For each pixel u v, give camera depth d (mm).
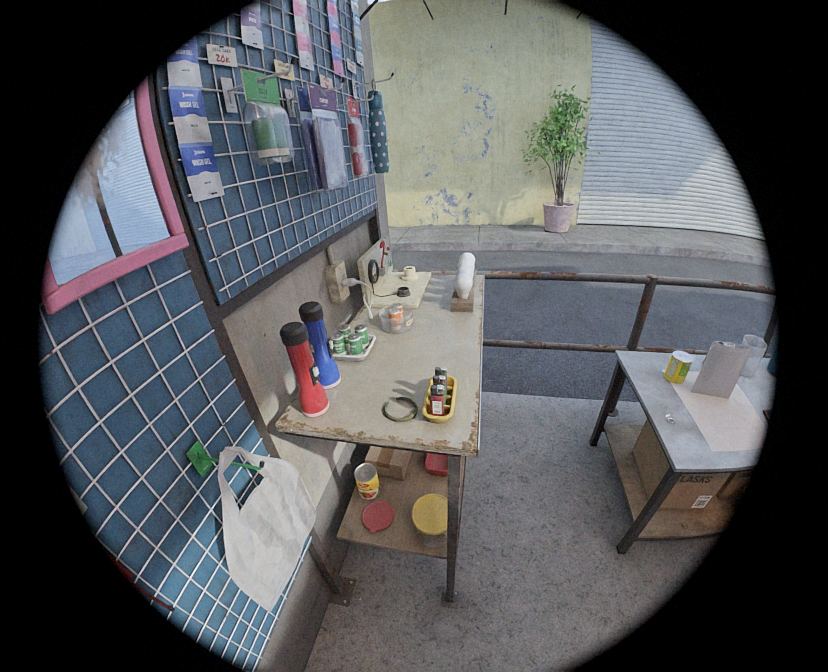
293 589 829
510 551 1180
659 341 2314
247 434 588
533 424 1736
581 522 1244
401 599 1064
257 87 439
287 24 582
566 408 1816
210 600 474
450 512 719
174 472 427
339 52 810
